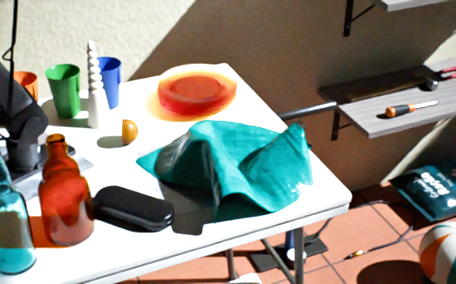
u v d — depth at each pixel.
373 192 2.451
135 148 1.382
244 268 2.108
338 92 2.085
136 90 1.595
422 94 2.079
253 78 1.987
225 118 1.488
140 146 1.388
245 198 1.183
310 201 1.236
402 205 2.379
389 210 2.362
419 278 2.077
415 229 2.276
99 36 1.707
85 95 1.572
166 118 1.486
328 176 1.304
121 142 1.401
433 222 2.308
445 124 2.480
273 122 1.475
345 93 2.080
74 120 1.475
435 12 2.162
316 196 1.249
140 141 1.405
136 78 1.817
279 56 1.986
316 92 2.123
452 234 1.933
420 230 2.272
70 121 1.471
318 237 2.200
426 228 2.281
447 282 1.927
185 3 1.762
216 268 2.107
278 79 2.030
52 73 1.465
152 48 1.790
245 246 2.195
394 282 2.061
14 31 1.119
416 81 2.109
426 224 2.299
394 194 2.442
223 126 1.390
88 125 1.454
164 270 2.097
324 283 2.055
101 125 1.441
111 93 1.486
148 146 1.389
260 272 2.087
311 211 1.232
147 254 1.115
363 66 2.151
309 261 2.138
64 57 1.696
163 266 1.149
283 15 1.915
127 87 1.608
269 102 2.062
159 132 1.436
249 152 1.346
